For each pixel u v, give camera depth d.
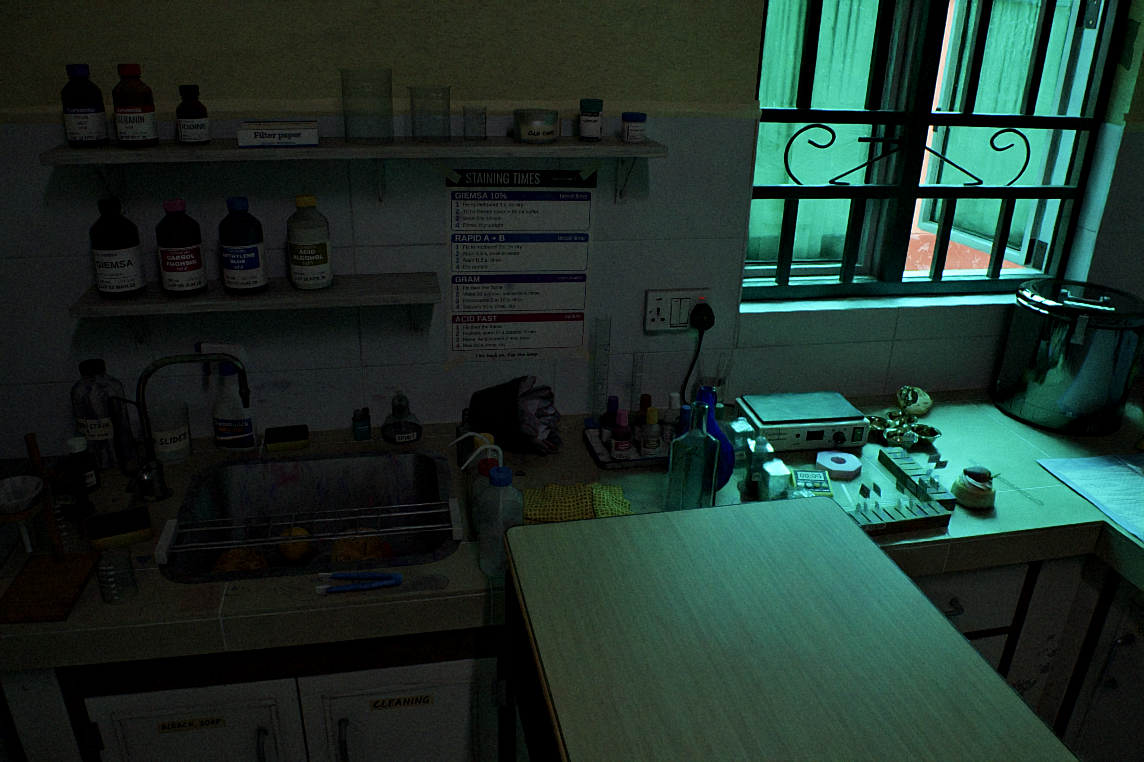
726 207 1.793
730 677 0.933
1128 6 1.875
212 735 1.389
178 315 1.651
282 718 1.403
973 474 1.576
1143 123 1.912
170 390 1.706
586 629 1.002
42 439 1.690
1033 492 1.634
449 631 1.401
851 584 1.094
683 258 1.819
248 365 1.719
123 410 1.702
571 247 1.757
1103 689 1.620
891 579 1.106
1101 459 1.763
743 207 1.801
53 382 1.651
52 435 1.691
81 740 1.342
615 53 1.636
